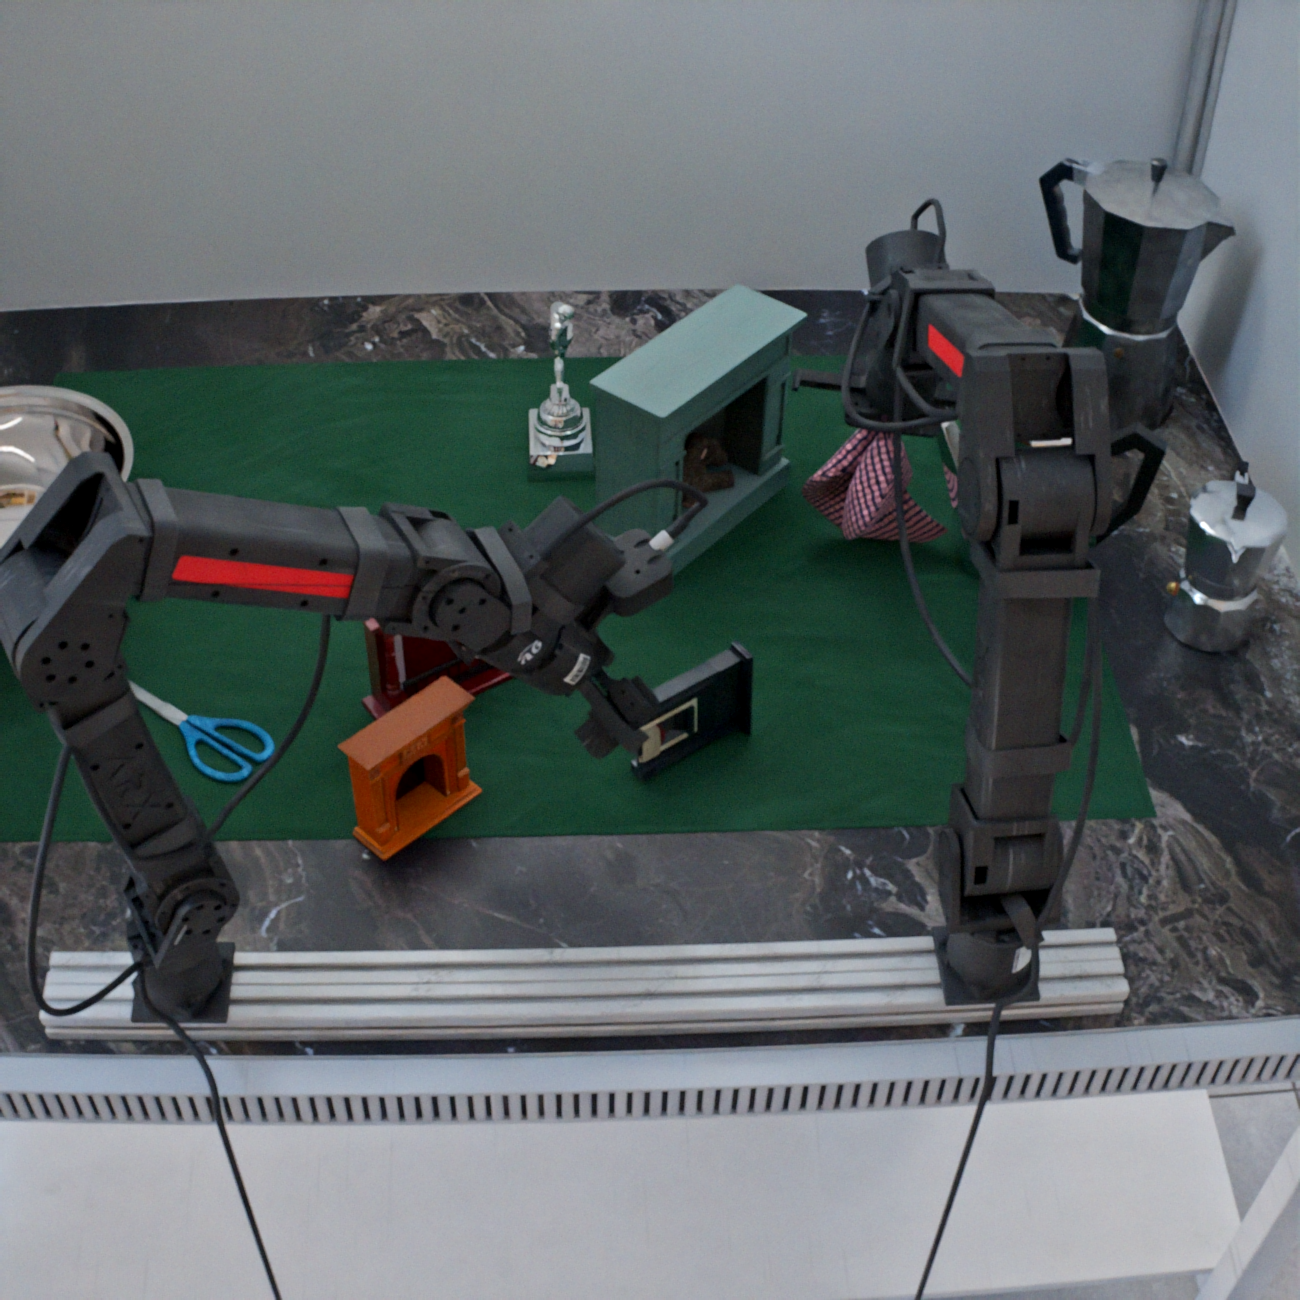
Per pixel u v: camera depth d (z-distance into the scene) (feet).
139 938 4.025
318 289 6.452
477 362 6.182
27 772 4.784
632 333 6.333
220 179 6.101
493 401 6.021
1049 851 3.992
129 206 6.146
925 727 4.997
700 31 5.821
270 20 5.689
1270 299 5.607
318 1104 4.155
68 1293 5.538
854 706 5.049
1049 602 3.730
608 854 4.652
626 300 6.485
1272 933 4.501
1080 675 5.160
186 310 6.403
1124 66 5.959
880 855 4.670
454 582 3.672
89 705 3.397
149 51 5.729
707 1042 4.246
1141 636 5.289
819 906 4.547
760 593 5.372
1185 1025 4.305
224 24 5.685
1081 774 4.884
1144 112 6.090
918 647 5.225
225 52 5.758
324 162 6.086
